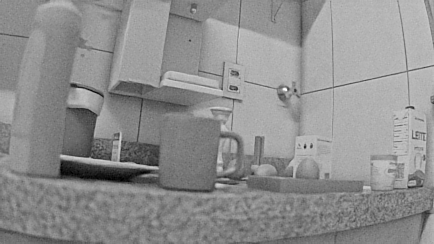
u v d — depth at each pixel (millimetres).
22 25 754
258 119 1112
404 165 663
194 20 994
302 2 1276
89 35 857
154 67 772
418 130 679
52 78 316
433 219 647
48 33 314
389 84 864
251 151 1085
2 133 691
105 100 866
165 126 405
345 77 1026
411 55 798
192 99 880
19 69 747
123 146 859
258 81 1129
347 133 987
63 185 286
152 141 922
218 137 414
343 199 472
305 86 1198
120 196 313
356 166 933
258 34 1152
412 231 638
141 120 913
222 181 670
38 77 306
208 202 361
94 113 687
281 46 1200
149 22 776
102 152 828
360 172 915
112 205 308
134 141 896
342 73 1040
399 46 839
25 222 258
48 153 310
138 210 321
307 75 1197
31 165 293
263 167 739
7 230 263
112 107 875
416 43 782
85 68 845
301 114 1197
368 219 503
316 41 1174
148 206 326
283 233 408
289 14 1242
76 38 347
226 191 443
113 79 798
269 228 398
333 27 1100
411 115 672
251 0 1155
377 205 519
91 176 430
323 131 1084
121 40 794
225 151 1037
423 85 754
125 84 868
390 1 873
